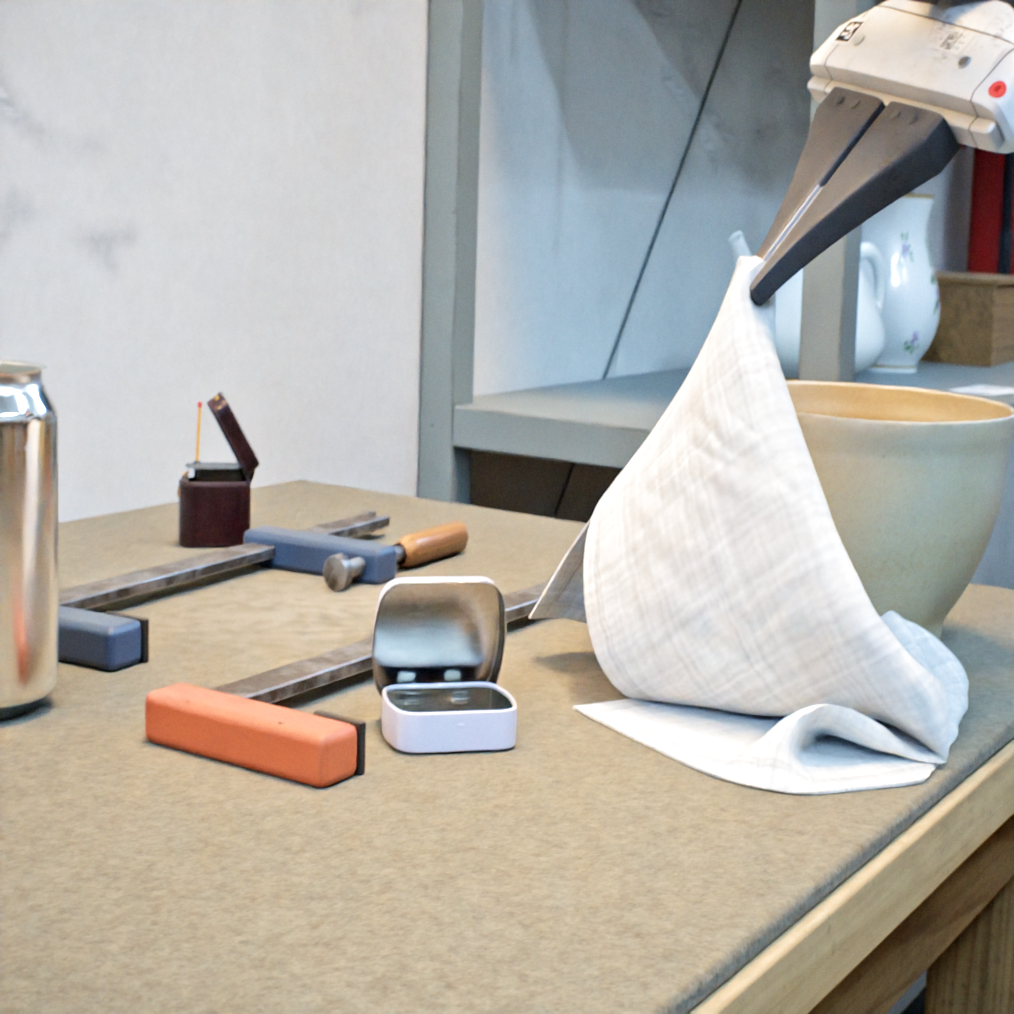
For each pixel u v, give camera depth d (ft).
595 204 5.918
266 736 2.257
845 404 3.318
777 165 7.198
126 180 4.025
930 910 2.886
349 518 3.827
